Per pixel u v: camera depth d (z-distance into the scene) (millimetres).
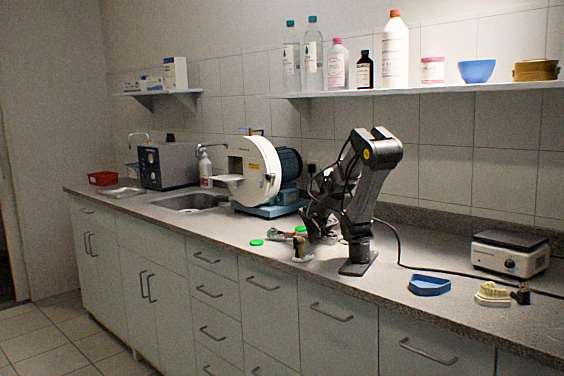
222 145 2629
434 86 1392
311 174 2109
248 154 1934
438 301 1134
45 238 3487
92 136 3627
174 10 2784
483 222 1555
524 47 1396
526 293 1092
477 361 1037
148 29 3048
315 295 1396
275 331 1573
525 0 1381
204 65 2633
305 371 1489
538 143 1410
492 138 1509
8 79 3212
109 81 3605
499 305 1090
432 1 1593
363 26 1815
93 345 2810
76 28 3460
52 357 2698
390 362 1223
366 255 1370
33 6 3260
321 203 1405
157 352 2330
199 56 2669
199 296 1920
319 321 1401
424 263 1382
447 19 1556
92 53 3555
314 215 1537
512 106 1448
